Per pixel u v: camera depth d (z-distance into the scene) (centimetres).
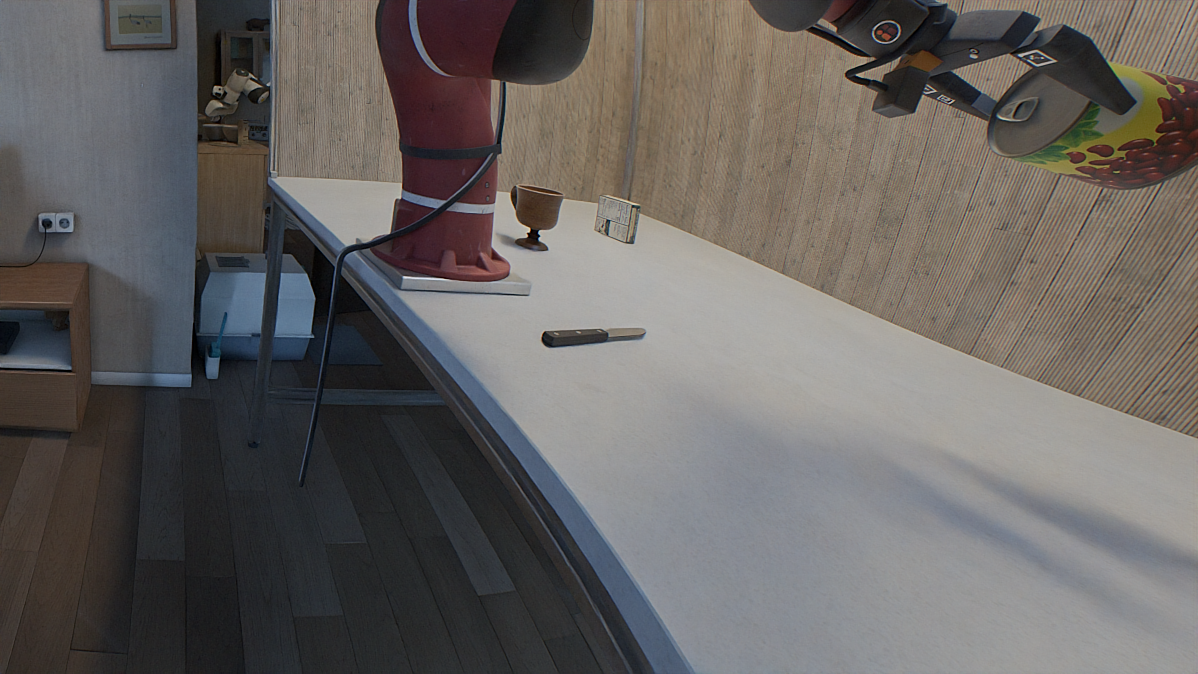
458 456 160.0
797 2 16.5
